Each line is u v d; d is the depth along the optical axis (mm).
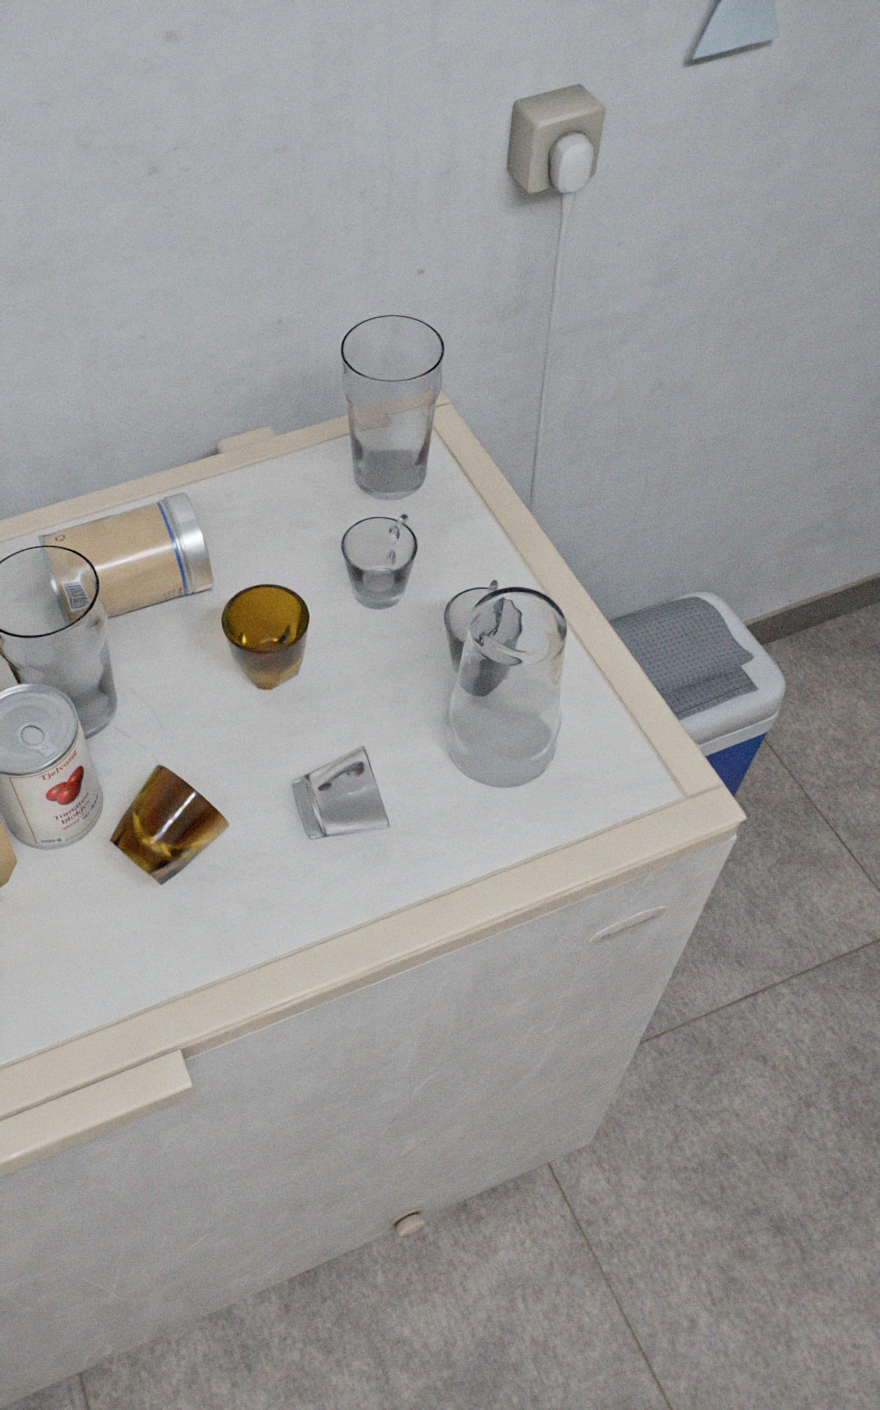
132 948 891
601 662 1028
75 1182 971
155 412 1234
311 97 1046
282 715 1009
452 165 1151
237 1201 1177
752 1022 1700
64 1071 839
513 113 1130
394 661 1038
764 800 1908
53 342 1129
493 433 1448
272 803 960
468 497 1150
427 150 1128
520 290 1298
